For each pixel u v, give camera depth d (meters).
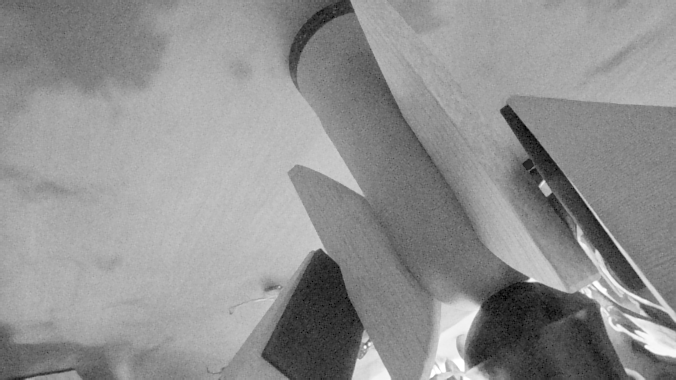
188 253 0.165
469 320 4.075
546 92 0.163
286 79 0.116
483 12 0.119
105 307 0.176
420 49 0.060
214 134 0.122
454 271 0.060
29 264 0.136
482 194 0.051
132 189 0.127
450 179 0.061
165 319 0.205
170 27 0.091
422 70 0.057
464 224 0.059
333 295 0.078
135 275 0.165
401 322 0.071
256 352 0.059
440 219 0.062
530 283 0.057
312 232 0.185
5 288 0.142
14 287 0.143
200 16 0.092
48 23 0.080
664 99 0.205
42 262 0.138
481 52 0.132
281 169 0.145
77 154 0.109
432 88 0.055
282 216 0.168
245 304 0.221
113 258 0.151
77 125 0.102
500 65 0.140
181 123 0.114
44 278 0.145
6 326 0.161
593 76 0.165
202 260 0.173
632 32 0.150
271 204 0.159
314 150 0.143
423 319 0.069
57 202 0.119
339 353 0.069
